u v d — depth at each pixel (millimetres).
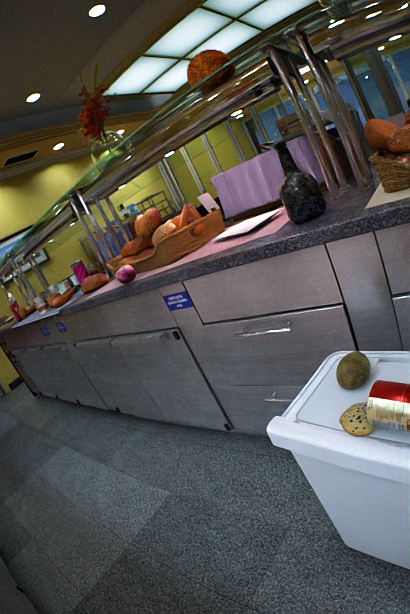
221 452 1476
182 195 6927
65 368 2212
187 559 1003
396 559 648
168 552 1060
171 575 958
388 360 697
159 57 3614
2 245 4279
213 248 1142
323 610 654
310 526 936
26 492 1770
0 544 1365
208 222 1351
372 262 747
